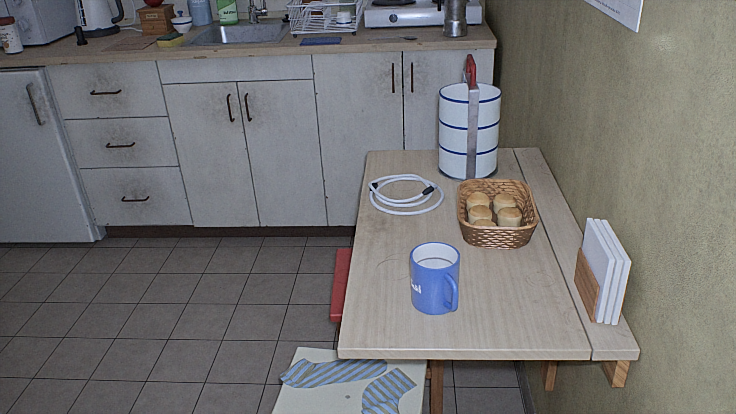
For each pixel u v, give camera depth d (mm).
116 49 2146
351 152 2257
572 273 987
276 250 2472
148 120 2242
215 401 1738
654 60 763
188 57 2082
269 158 2294
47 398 1777
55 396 1783
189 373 1848
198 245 2540
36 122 2254
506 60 1959
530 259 1031
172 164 2333
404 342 858
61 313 2155
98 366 1894
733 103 574
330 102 2160
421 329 882
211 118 2224
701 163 642
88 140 2303
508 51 1915
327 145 2249
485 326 880
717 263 610
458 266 884
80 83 2183
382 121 2183
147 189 2400
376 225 1164
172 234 2601
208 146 2285
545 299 929
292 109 2184
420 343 854
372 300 951
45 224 2500
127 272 2379
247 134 2248
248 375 1828
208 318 2090
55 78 2180
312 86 2133
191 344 1970
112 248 2554
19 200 2446
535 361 1544
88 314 2143
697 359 654
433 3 2253
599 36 987
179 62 2121
